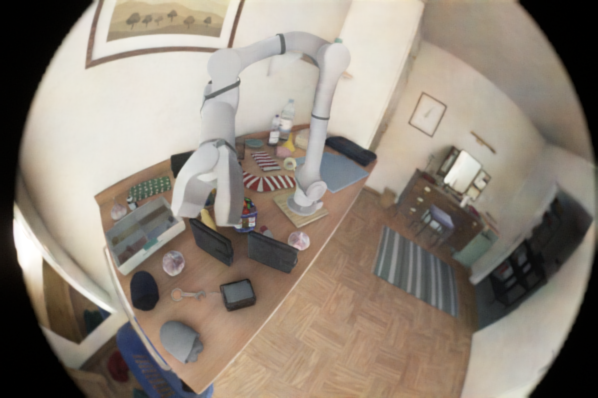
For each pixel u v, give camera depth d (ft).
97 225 1.056
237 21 1.254
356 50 3.070
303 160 2.881
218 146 0.732
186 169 0.707
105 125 0.800
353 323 3.619
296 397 2.014
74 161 0.570
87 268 0.912
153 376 1.163
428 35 3.411
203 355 0.670
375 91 3.417
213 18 1.019
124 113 0.951
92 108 0.559
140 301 0.631
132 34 0.451
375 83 3.314
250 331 0.901
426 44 4.085
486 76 3.104
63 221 0.529
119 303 1.523
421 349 3.109
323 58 0.877
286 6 1.563
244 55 0.731
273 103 3.000
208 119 0.780
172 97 1.381
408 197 6.589
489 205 5.473
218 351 0.728
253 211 1.413
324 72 0.973
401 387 2.239
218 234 1.062
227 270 1.182
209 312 0.902
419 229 7.638
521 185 3.905
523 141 3.149
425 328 3.663
